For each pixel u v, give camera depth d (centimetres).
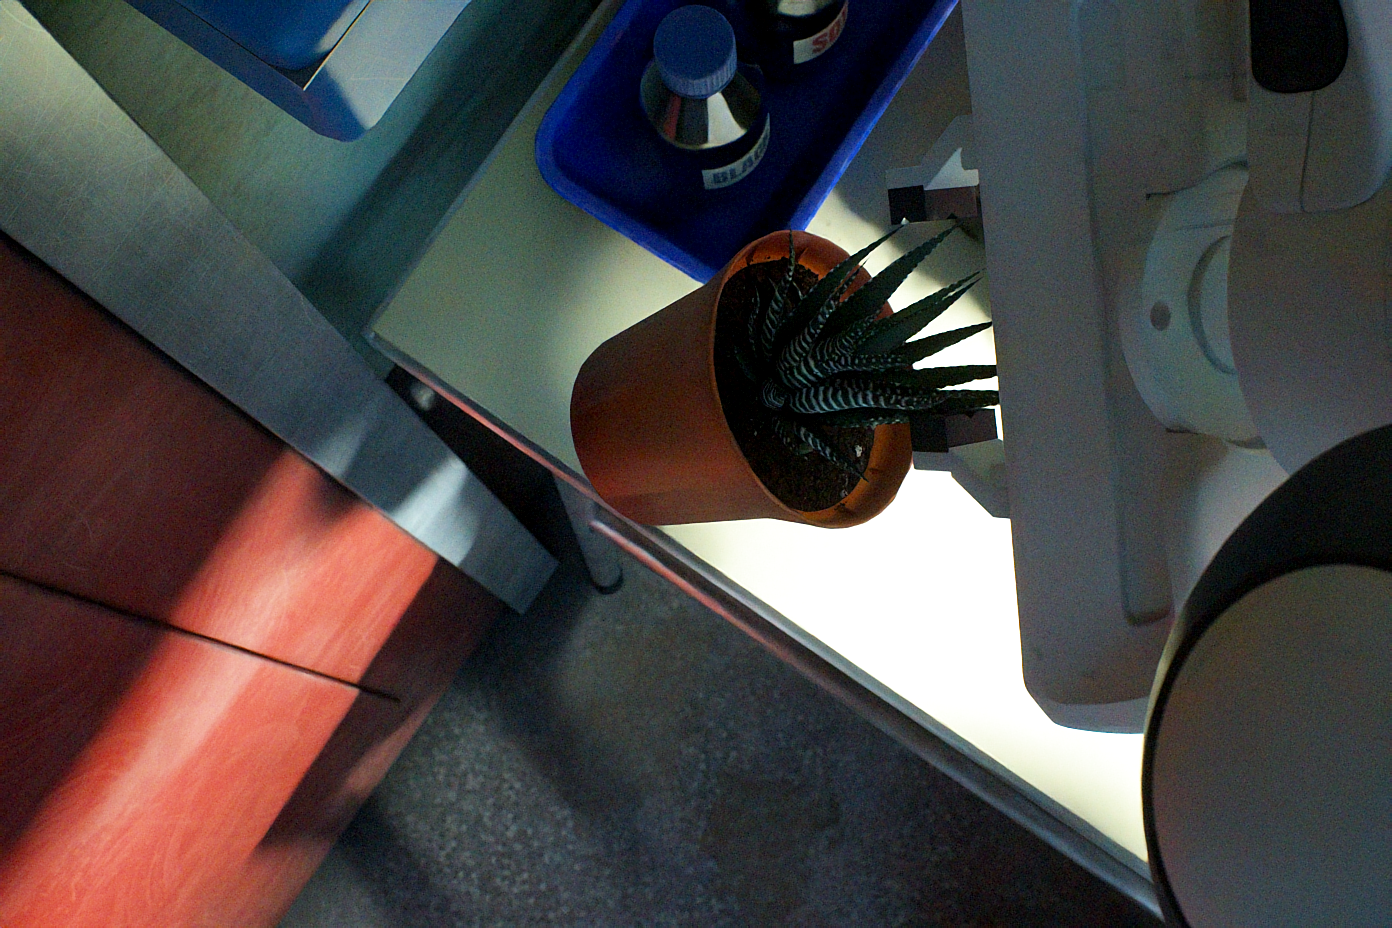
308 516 101.3
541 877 154.6
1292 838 26.3
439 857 155.3
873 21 89.6
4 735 80.7
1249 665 27.3
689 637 157.4
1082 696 48.2
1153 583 46.4
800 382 55.4
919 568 85.3
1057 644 49.0
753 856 154.1
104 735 91.6
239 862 129.0
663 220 88.0
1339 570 26.7
